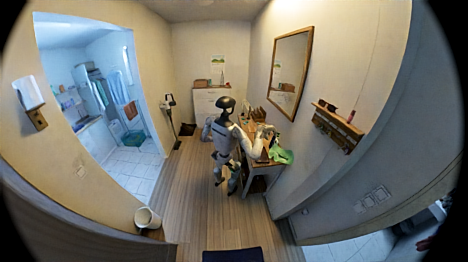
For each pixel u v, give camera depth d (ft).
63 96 2.506
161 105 5.172
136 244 0.941
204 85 6.863
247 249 2.402
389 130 0.713
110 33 3.286
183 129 7.897
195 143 7.321
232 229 3.080
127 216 2.124
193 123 9.279
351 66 0.941
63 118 0.855
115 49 3.940
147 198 3.727
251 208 3.817
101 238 0.478
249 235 2.857
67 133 0.943
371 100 0.741
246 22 5.250
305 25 1.593
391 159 0.637
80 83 3.267
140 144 6.780
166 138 6.065
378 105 0.652
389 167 0.647
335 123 1.361
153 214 2.671
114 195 1.934
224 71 7.131
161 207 3.529
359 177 1.167
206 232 2.937
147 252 1.064
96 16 0.920
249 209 3.783
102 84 4.916
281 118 3.364
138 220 2.390
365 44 0.618
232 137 2.569
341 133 1.238
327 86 1.498
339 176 1.481
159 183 4.524
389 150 0.691
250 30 5.570
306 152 2.161
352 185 1.276
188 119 9.071
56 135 0.704
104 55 3.913
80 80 3.176
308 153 2.090
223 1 3.029
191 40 5.736
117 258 0.500
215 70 7.050
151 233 2.511
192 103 8.307
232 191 4.365
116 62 4.402
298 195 2.211
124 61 4.508
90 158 1.460
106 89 5.188
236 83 7.675
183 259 1.979
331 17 0.935
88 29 1.902
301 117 2.370
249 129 4.161
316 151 1.847
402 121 0.502
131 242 0.872
